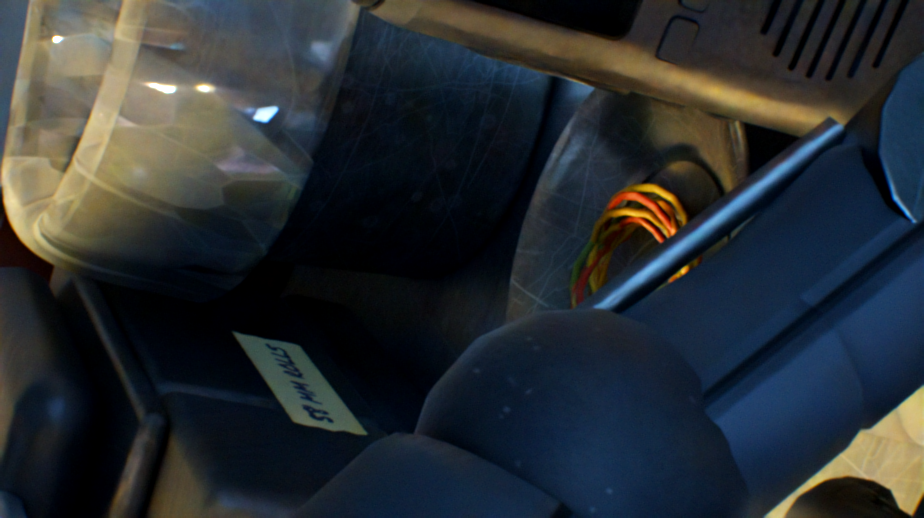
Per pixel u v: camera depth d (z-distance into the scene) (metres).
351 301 0.600
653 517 0.092
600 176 0.440
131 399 0.436
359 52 0.464
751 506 0.099
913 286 0.100
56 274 0.541
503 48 0.303
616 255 0.436
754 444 0.096
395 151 0.477
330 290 0.620
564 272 0.446
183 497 0.408
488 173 0.491
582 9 0.300
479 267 0.515
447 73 0.476
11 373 0.463
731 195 0.107
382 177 0.480
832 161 0.105
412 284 0.557
